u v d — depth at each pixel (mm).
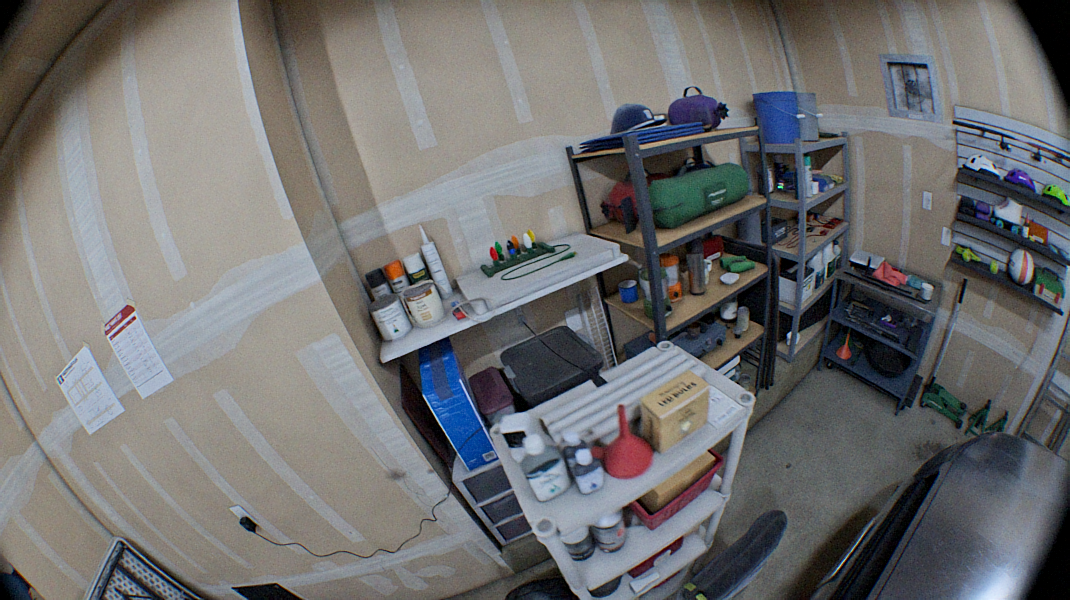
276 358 767
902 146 995
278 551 968
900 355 1381
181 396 676
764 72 1478
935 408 1010
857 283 1431
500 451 727
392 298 1053
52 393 380
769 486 1413
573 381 1183
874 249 1513
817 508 1137
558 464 547
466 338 1431
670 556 964
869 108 1108
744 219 1587
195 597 783
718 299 1268
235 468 806
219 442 763
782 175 1641
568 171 1329
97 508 535
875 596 307
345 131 1004
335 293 832
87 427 498
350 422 901
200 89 463
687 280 1482
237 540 885
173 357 640
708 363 1450
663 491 705
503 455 714
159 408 649
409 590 1292
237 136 557
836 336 1914
